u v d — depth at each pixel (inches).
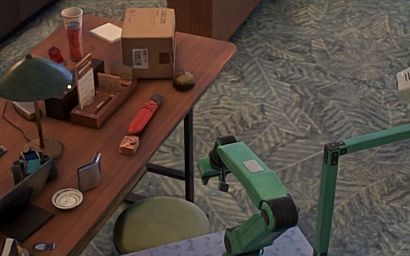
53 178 96.98
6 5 198.77
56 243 89.77
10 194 86.56
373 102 180.02
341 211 148.12
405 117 174.72
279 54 199.32
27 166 98.21
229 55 126.38
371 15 217.63
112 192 97.44
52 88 95.46
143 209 109.01
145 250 94.78
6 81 95.64
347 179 156.26
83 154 104.17
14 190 86.82
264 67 193.85
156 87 118.29
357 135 169.02
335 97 181.96
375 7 221.89
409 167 159.35
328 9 220.97
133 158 103.33
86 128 109.29
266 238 74.91
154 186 154.96
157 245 102.97
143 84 119.06
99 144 106.05
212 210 148.73
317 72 191.61
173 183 155.71
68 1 226.85
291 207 69.83
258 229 72.52
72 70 115.58
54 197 95.45
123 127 109.42
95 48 128.76
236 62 196.05
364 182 155.40
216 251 94.53
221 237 96.60
